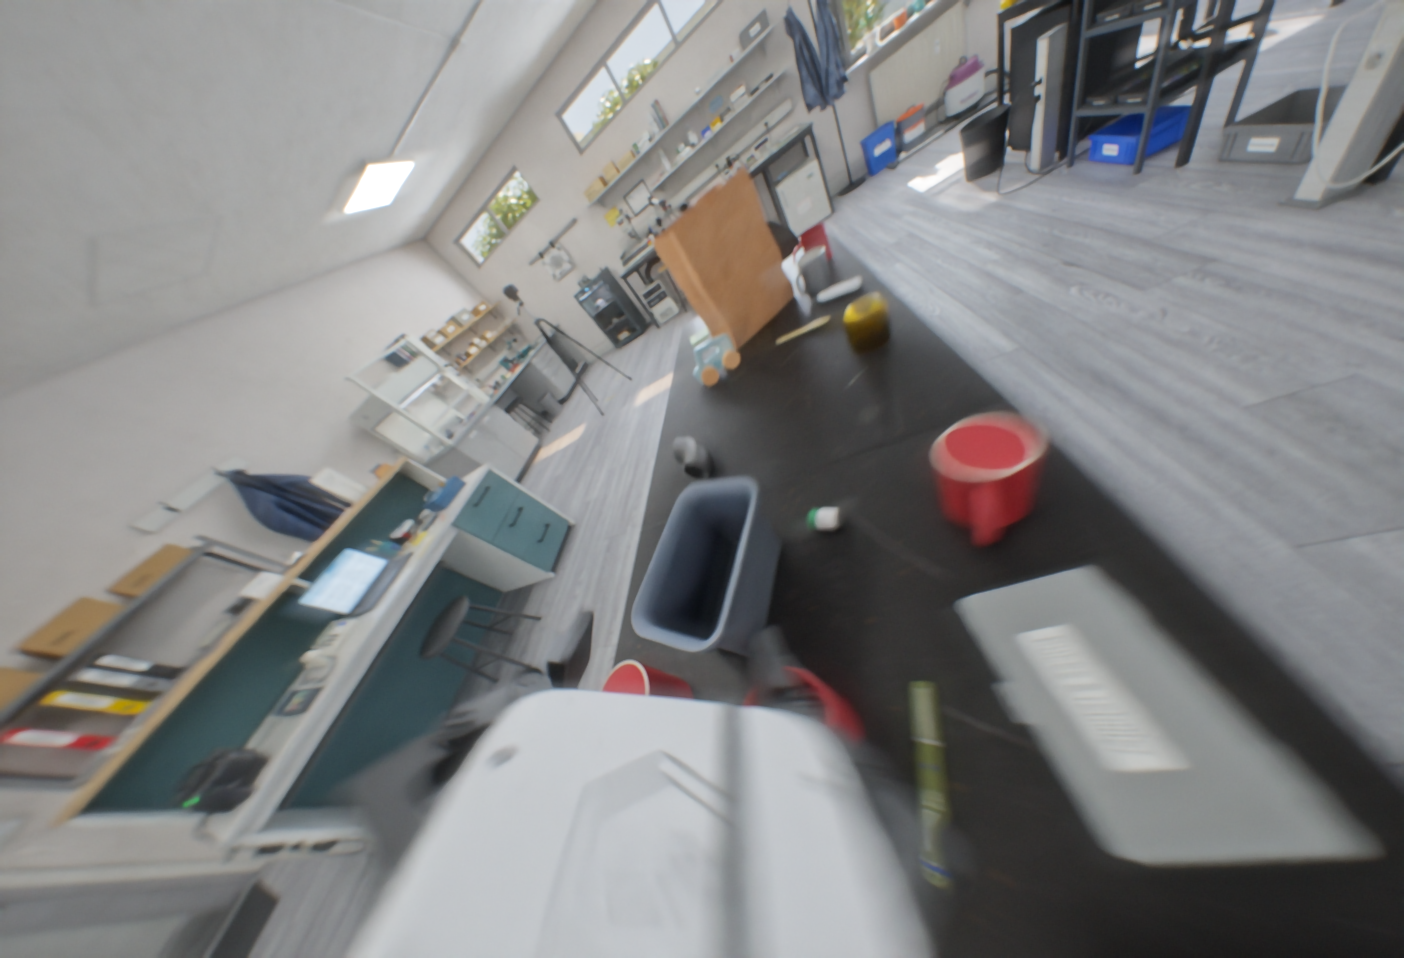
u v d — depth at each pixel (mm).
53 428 1869
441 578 2067
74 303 1718
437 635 1570
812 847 69
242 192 1955
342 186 2550
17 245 1344
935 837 91
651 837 66
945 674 304
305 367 2963
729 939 51
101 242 1585
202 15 1222
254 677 1361
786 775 83
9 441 1747
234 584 2245
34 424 1823
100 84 1164
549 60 3225
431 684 1848
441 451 3282
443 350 4170
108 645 1802
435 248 4543
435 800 1519
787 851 67
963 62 2939
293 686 1411
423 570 1538
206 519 2236
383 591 1489
